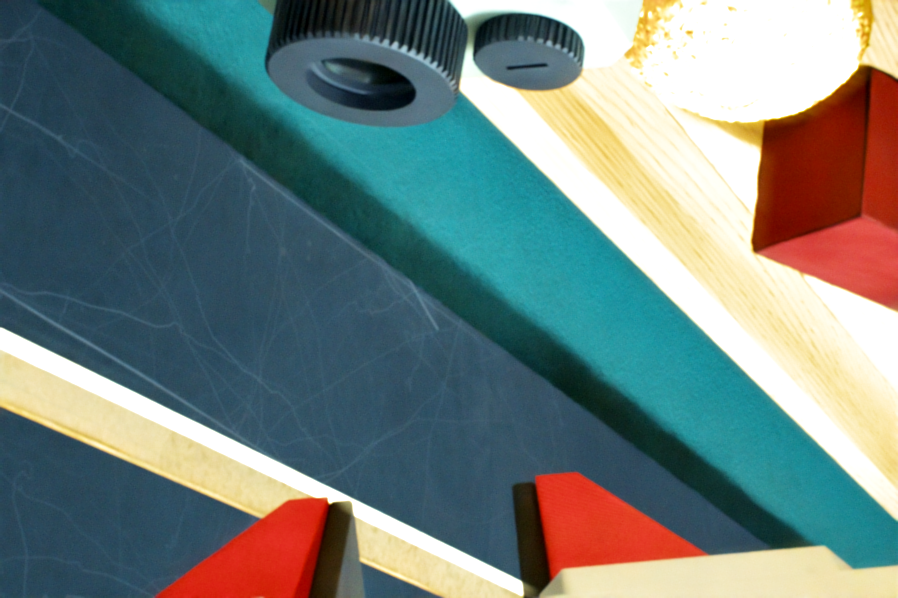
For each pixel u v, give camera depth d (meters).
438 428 0.444
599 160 0.504
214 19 0.393
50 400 0.333
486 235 0.512
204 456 0.377
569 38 0.281
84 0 0.353
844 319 0.727
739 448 0.711
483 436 0.467
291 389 0.384
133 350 0.335
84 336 0.322
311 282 0.392
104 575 0.326
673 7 0.445
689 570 0.094
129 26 0.365
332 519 0.127
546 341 0.547
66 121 0.320
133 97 0.337
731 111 0.475
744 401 0.719
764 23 0.437
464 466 0.456
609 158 0.511
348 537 0.125
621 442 0.553
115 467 0.329
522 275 0.533
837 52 0.449
